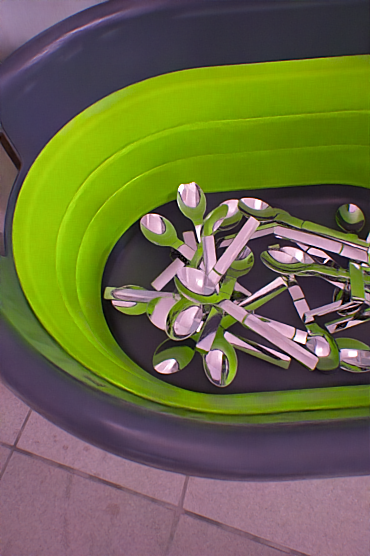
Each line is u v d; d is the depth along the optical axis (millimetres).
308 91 419
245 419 214
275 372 443
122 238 510
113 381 253
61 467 411
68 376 195
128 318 481
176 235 500
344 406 240
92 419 177
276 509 384
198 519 383
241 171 504
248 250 500
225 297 430
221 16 361
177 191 511
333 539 370
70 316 331
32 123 334
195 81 404
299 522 378
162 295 449
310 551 367
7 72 301
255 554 368
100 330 410
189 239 496
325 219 536
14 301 256
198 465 169
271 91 417
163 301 441
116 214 478
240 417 224
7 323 211
